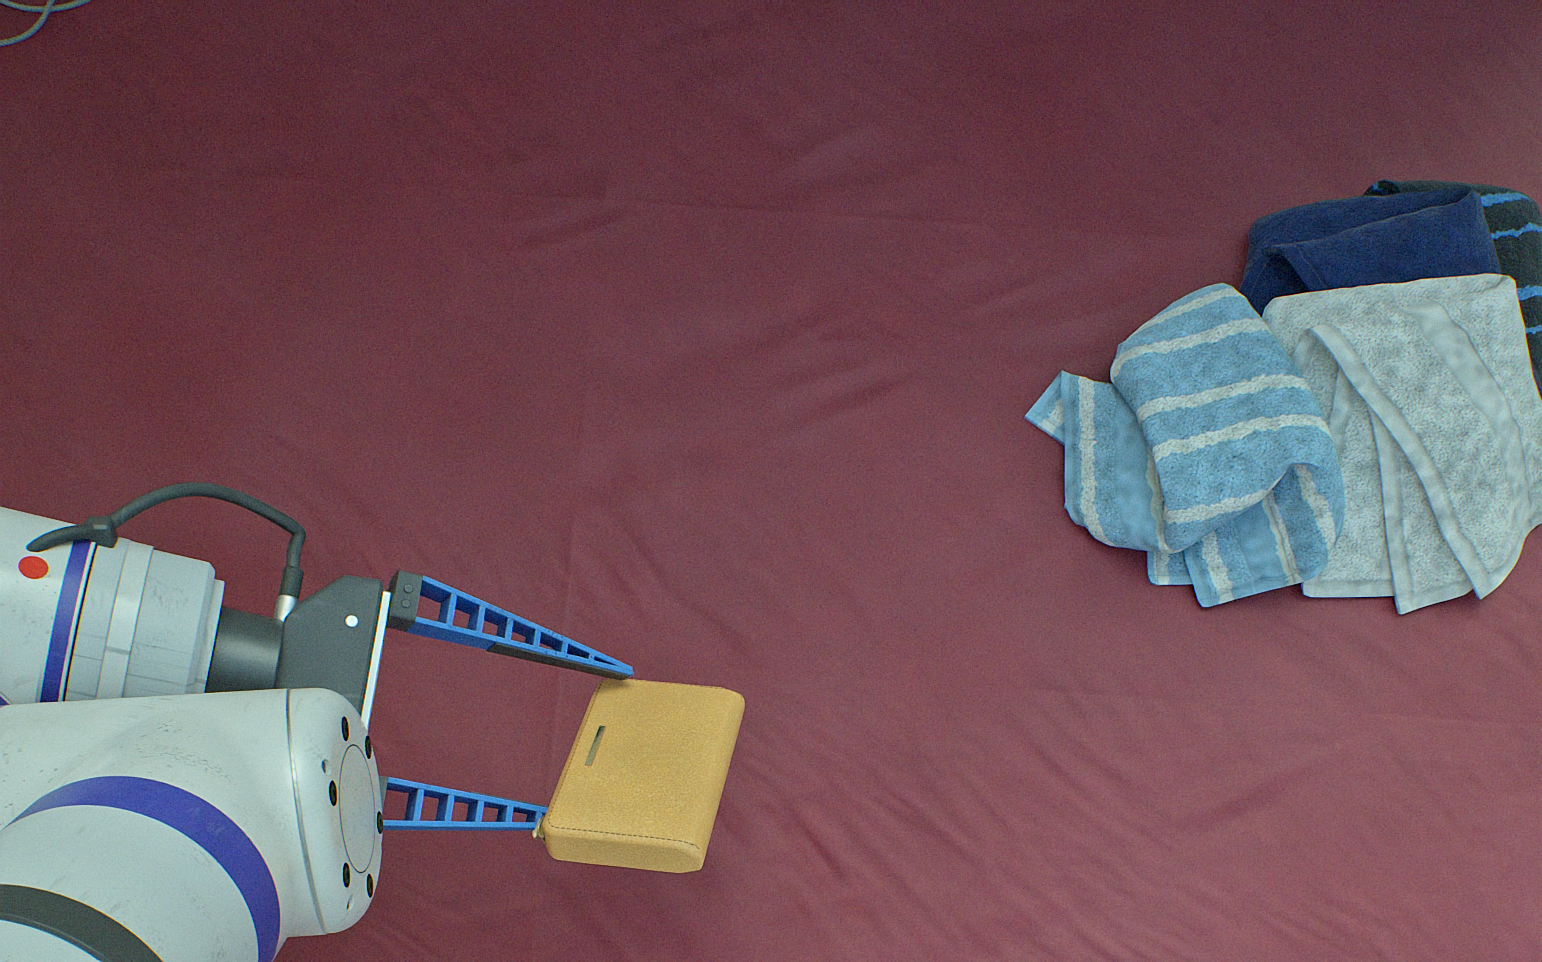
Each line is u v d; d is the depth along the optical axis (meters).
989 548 0.944
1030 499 0.950
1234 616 0.937
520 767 0.918
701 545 0.943
